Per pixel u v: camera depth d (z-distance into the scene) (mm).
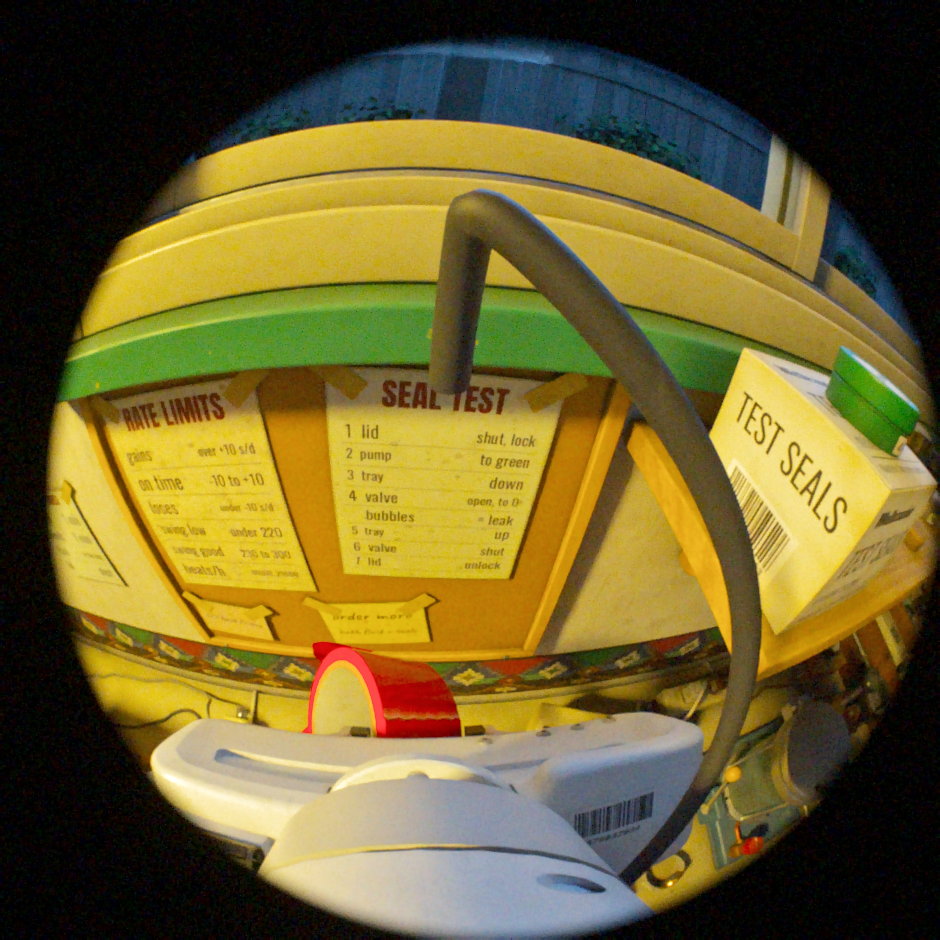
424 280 180
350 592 333
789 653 132
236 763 89
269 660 433
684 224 216
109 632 390
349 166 177
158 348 139
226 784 69
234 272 154
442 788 61
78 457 201
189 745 85
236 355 154
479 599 360
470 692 538
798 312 202
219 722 118
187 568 290
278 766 97
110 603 338
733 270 199
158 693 428
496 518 291
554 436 254
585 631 452
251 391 200
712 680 557
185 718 418
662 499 223
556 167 195
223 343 148
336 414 220
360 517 274
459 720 192
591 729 143
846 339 215
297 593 328
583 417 247
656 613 454
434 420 233
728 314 204
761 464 153
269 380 201
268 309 146
